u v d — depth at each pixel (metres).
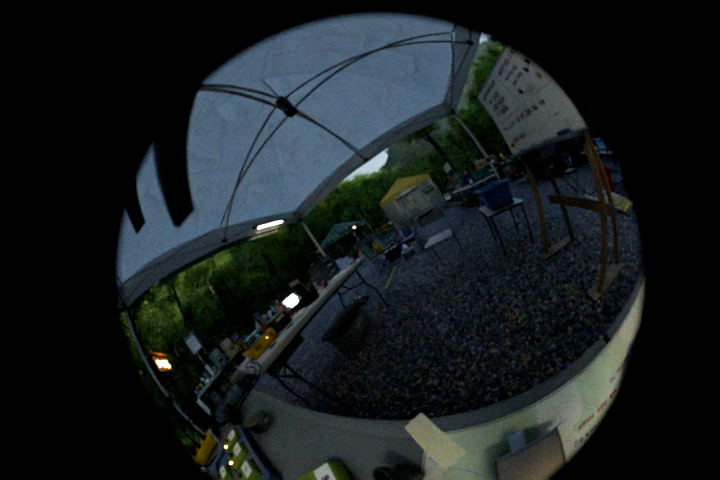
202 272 10.677
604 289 0.276
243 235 1.535
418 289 2.114
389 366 1.196
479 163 4.846
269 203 1.845
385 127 1.638
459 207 5.858
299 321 0.939
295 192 2.163
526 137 0.503
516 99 0.296
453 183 4.726
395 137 1.748
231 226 1.345
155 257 0.412
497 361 0.681
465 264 1.874
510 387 0.497
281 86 0.587
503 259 1.410
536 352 0.531
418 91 1.098
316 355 2.099
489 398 0.533
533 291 0.846
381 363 1.280
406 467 0.064
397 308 2.011
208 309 7.282
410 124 1.604
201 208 0.834
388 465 0.079
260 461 0.075
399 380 1.014
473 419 0.088
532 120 0.331
